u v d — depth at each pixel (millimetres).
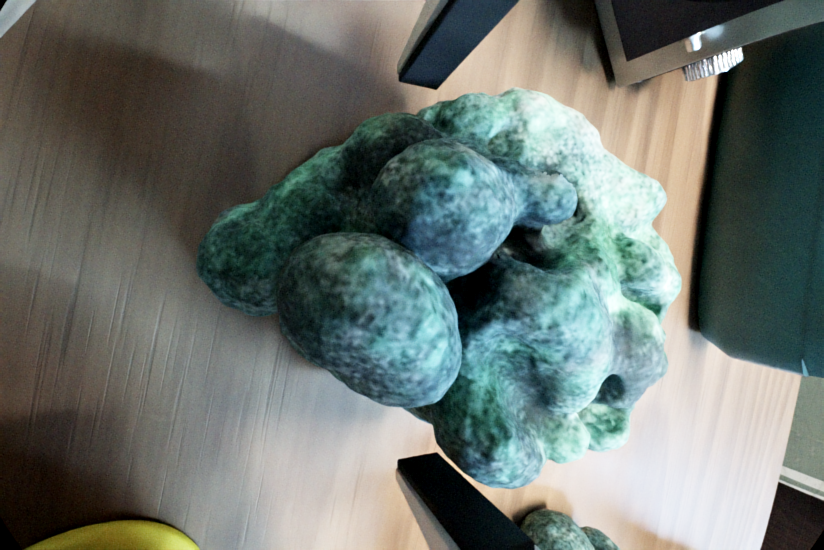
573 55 121
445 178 53
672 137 150
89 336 71
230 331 82
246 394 85
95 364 71
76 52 66
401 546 107
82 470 72
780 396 225
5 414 66
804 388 794
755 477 219
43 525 69
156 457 77
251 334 84
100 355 72
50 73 65
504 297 60
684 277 163
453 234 54
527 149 79
